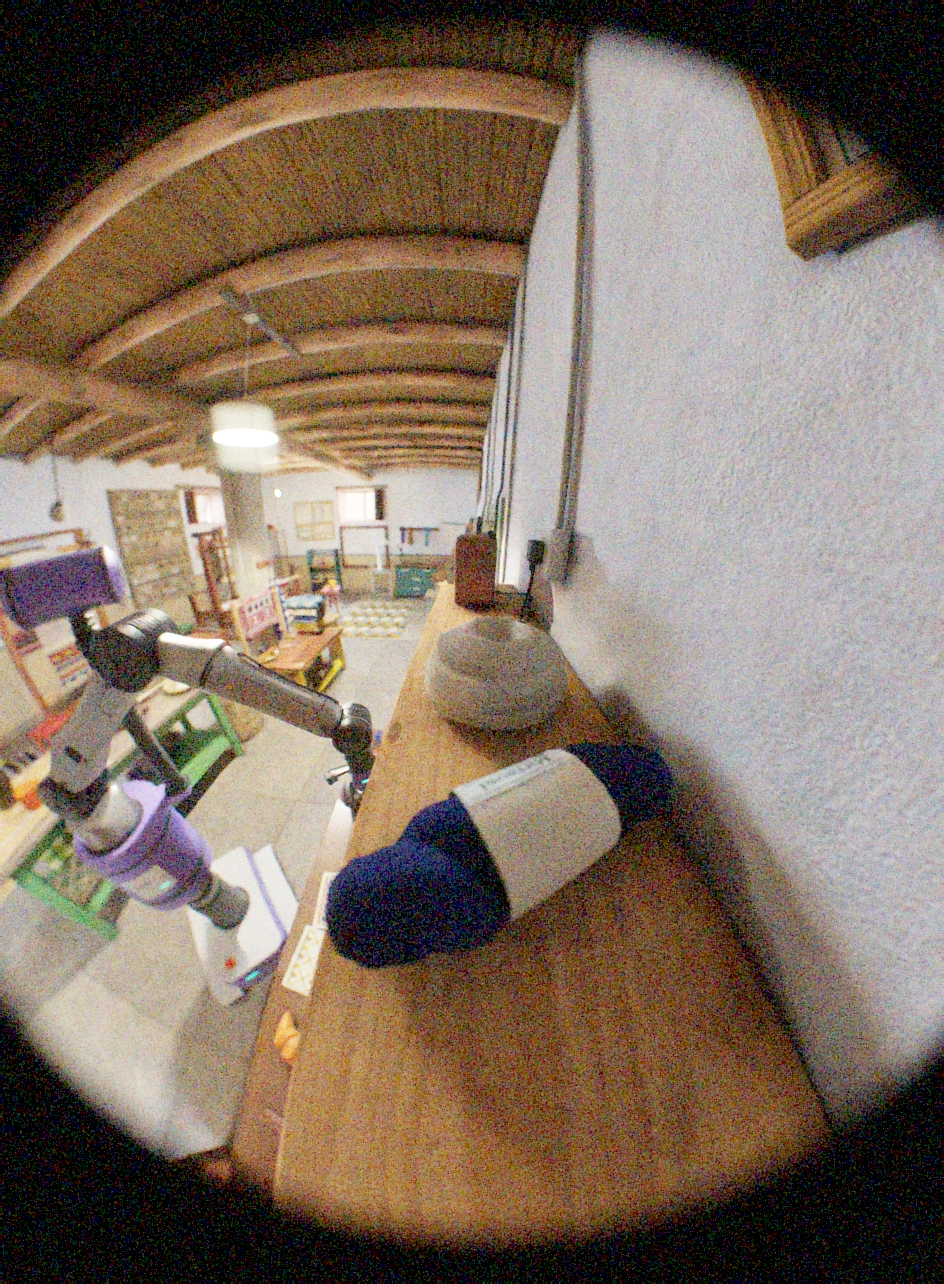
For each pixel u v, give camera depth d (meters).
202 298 0.445
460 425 2.635
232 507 1.809
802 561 0.089
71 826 0.212
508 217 0.432
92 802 0.266
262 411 1.839
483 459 3.380
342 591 5.848
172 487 2.630
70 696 1.381
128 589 2.186
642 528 0.223
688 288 0.107
